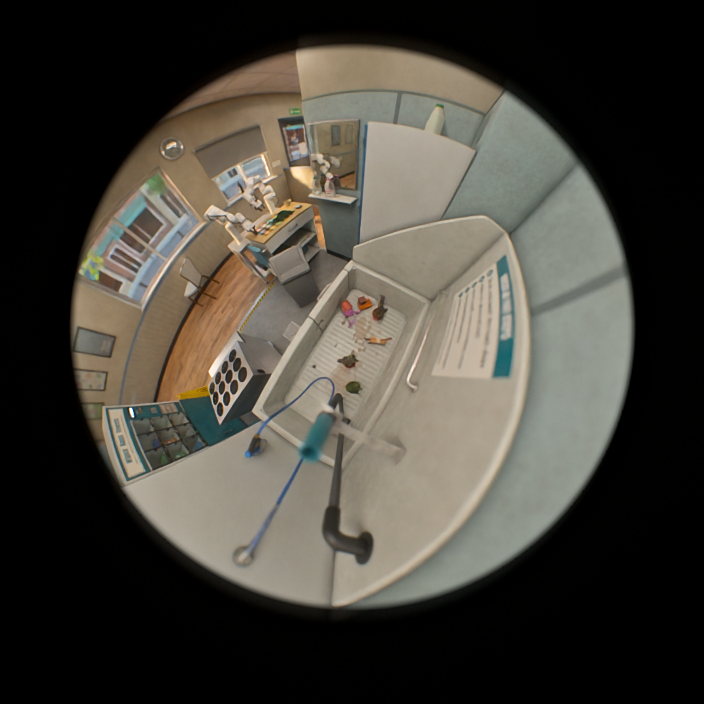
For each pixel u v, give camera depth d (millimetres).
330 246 1956
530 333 172
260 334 1730
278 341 1710
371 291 1240
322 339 1208
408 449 334
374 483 327
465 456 162
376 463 418
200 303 1872
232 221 853
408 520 128
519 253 242
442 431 269
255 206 988
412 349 856
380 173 406
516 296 216
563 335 89
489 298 331
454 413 272
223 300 1886
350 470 542
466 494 98
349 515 256
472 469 128
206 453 249
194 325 1736
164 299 1173
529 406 115
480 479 100
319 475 512
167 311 1293
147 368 991
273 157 1419
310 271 1308
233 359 868
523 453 78
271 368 1035
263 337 1719
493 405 178
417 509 141
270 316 1809
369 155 340
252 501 201
